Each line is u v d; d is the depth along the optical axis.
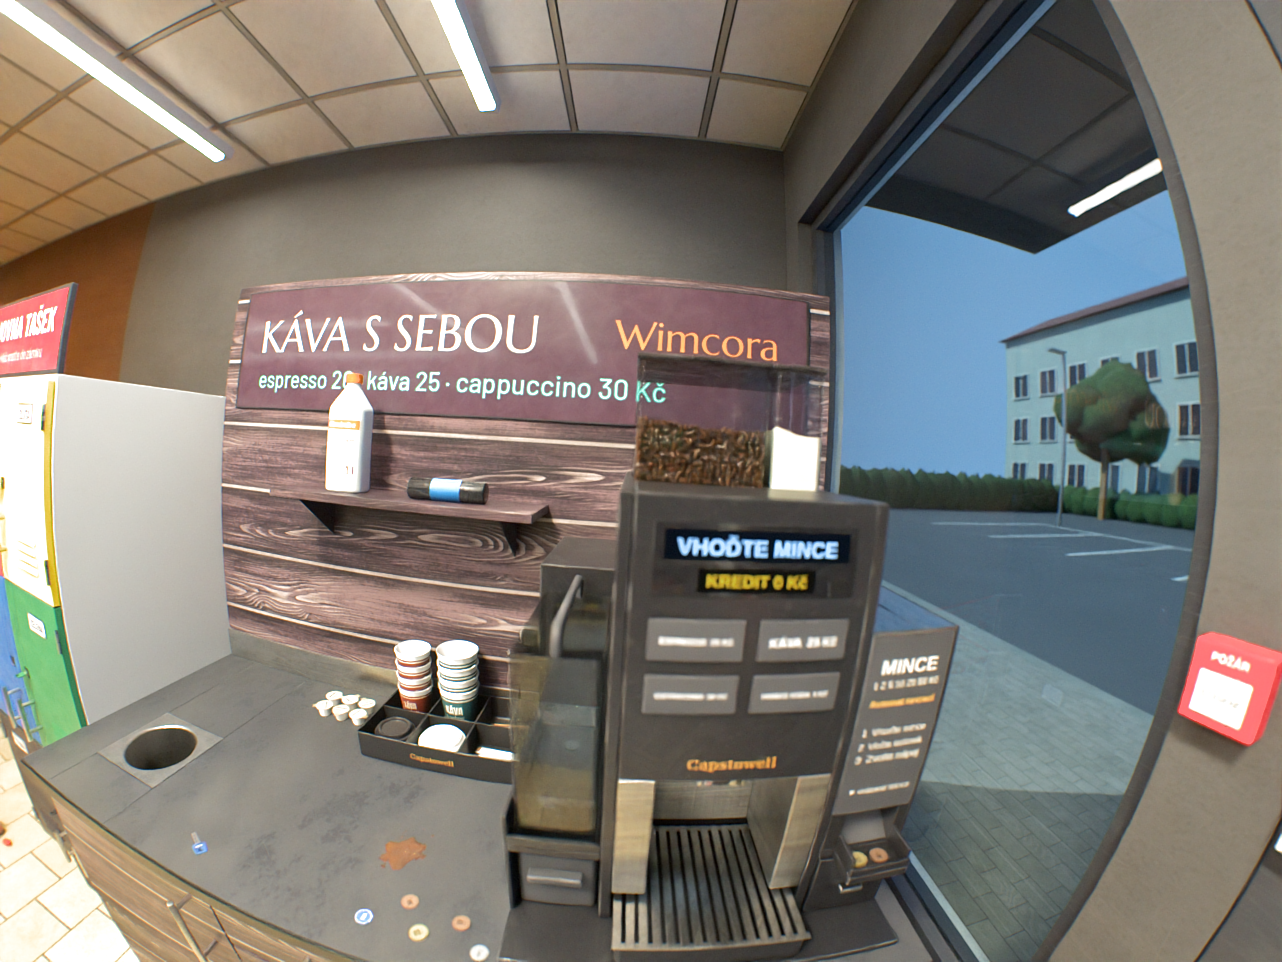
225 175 1.708
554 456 0.908
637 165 1.783
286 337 0.889
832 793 0.418
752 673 0.415
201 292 1.742
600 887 0.415
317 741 0.678
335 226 1.758
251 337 0.886
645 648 0.413
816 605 0.416
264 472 0.895
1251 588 0.201
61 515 0.450
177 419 0.745
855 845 0.420
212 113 1.225
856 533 0.415
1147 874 0.203
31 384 0.411
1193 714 0.216
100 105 0.878
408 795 0.604
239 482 0.894
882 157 1.085
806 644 0.412
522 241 1.777
